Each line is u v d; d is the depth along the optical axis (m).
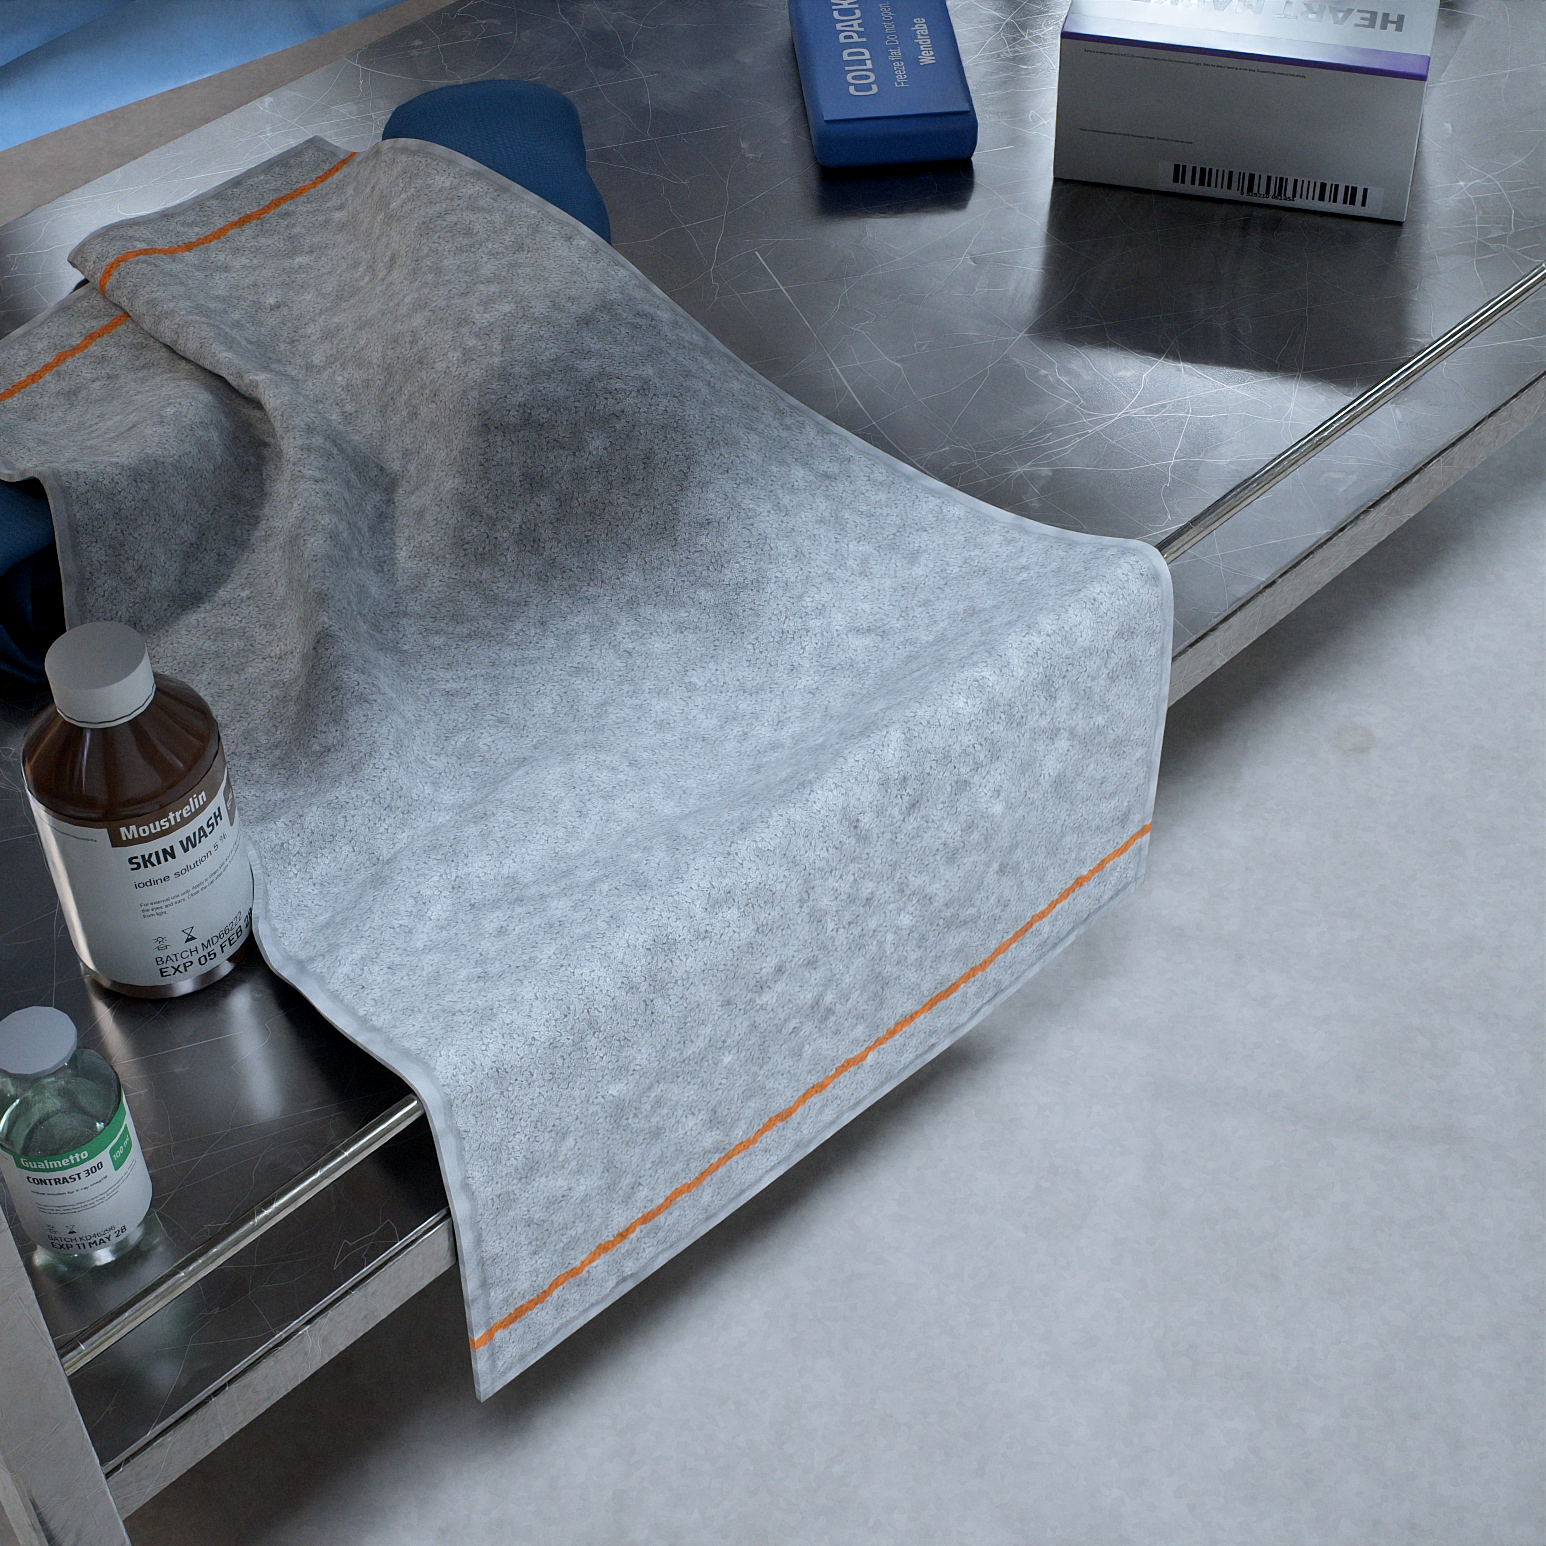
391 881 1.109
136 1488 0.971
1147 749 1.250
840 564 1.254
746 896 1.075
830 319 1.415
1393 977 1.437
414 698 1.213
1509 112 1.540
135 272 1.423
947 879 1.166
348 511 1.278
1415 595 1.645
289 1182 0.973
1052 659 1.160
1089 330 1.404
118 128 2.041
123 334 1.414
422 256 1.382
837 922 1.124
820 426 1.327
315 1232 1.023
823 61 1.534
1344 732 1.565
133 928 1.071
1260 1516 1.219
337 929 1.097
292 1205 0.969
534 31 1.623
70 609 1.233
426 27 1.629
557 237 1.379
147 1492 0.977
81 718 1.018
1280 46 1.422
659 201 1.494
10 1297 0.864
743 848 1.075
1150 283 1.431
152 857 1.046
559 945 1.047
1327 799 1.528
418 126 1.461
